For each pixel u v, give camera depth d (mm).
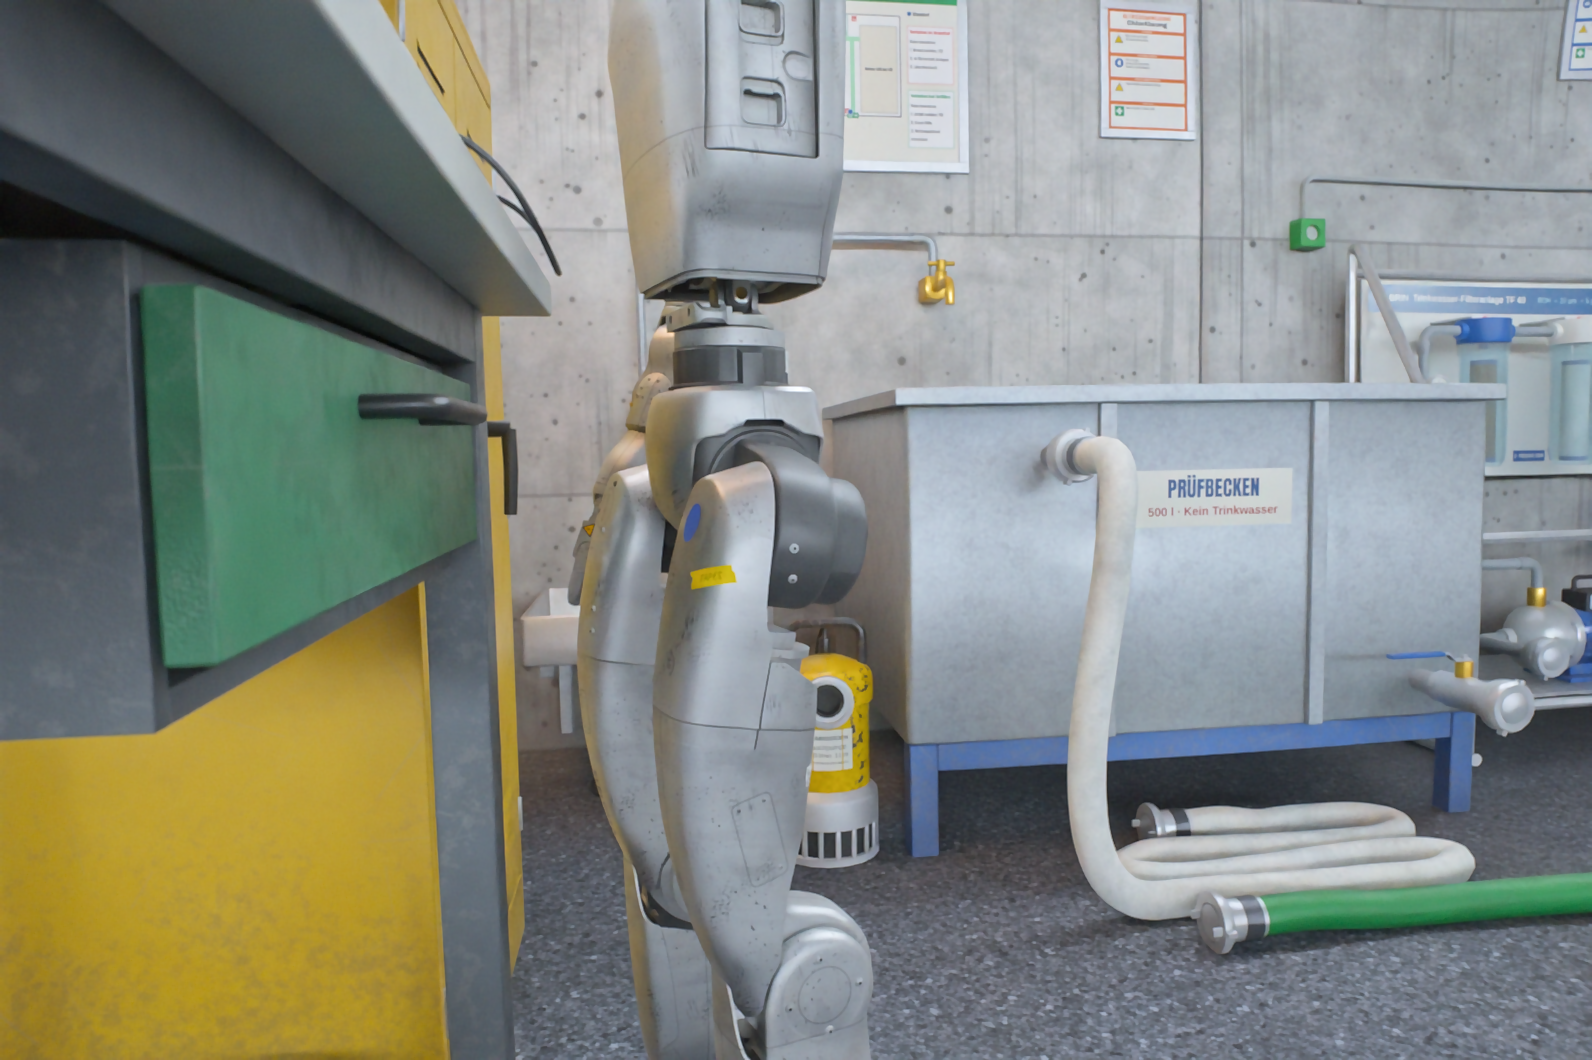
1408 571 1992
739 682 675
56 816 958
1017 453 1862
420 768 1003
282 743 982
